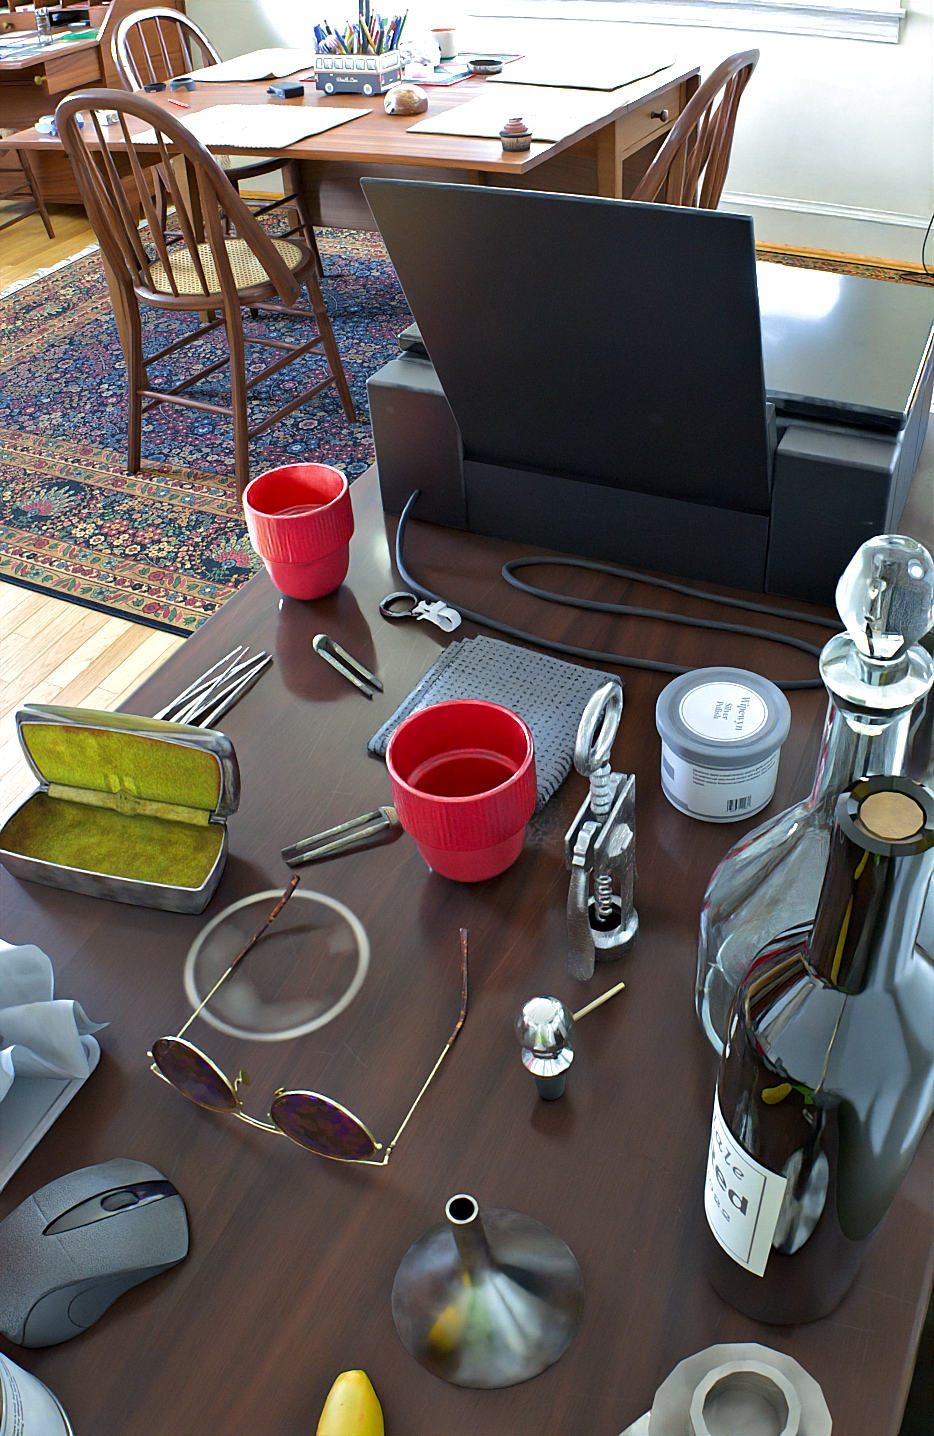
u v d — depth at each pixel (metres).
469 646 0.799
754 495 0.832
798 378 0.858
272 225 4.081
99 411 2.808
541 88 2.658
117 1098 0.505
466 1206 0.388
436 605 0.826
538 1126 0.509
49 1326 0.392
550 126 2.294
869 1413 0.392
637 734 0.742
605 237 0.654
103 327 3.286
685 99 3.009
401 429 0.905
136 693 0.763
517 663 0.785
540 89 2.648
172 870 0.626
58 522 2.361
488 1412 0.393
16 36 3.985
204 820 0.634
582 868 0.533
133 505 2.422
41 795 0.647
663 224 0.631
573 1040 0.550
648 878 0.641
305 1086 0.520
